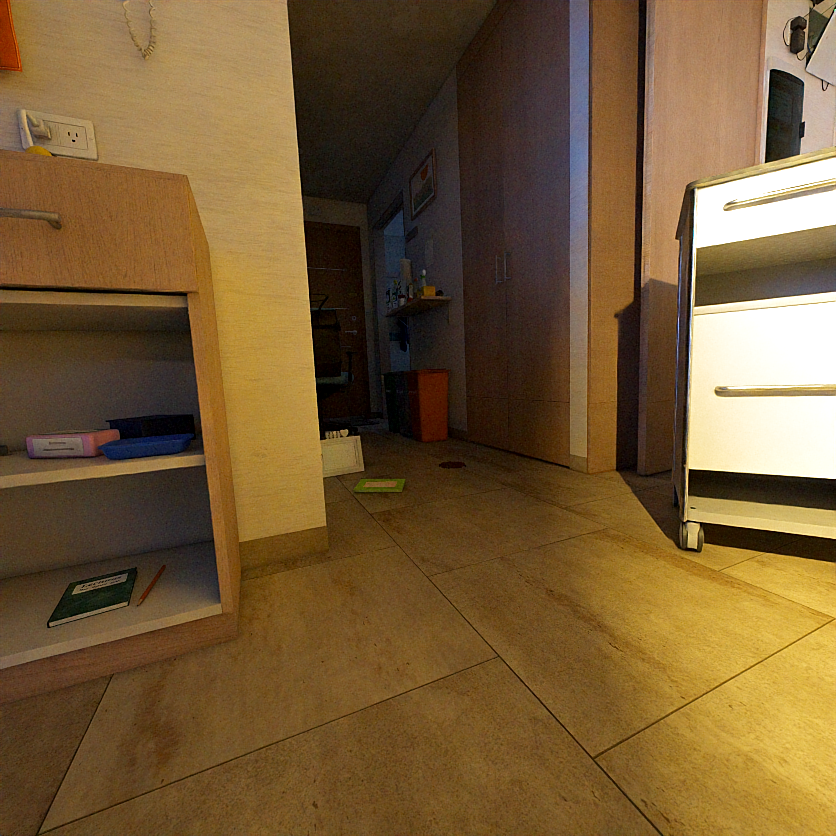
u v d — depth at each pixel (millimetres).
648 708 536
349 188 3932
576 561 954
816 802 413
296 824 415
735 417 879
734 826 395
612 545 1031
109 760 497
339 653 672
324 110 2779
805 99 1966
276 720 544
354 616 774
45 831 420
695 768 454
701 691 560
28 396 788
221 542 659
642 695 558
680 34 1506
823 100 2030
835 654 618
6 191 503
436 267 2900
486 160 2221
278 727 533
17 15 741
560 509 1314
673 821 402
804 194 780
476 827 405
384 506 1427
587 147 1586
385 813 422
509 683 590
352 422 4184
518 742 496
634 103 1635
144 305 598
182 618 646
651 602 775
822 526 827
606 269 1654
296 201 964
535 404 2017
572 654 644
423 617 761
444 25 2147
